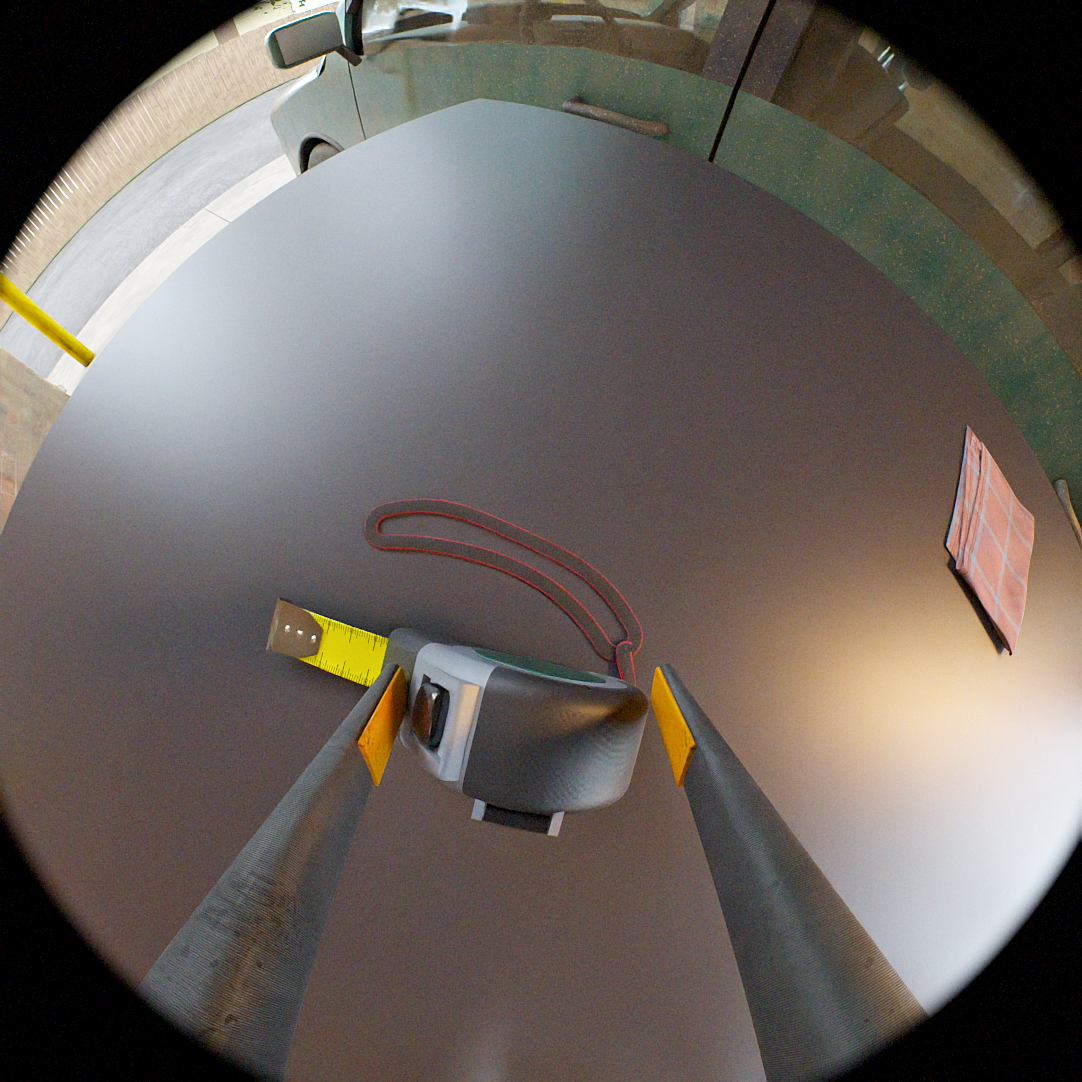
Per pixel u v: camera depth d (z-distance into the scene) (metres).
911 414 0.171
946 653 0.136
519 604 0.140
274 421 0.156
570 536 0.146
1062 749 0.111
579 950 0.105
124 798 0.105
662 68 0.229
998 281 0.166
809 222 0.219
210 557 0.140
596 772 0.075
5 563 0.128
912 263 0.243
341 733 0.065
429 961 0.101
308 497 0.148
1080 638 0.136
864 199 0.230
